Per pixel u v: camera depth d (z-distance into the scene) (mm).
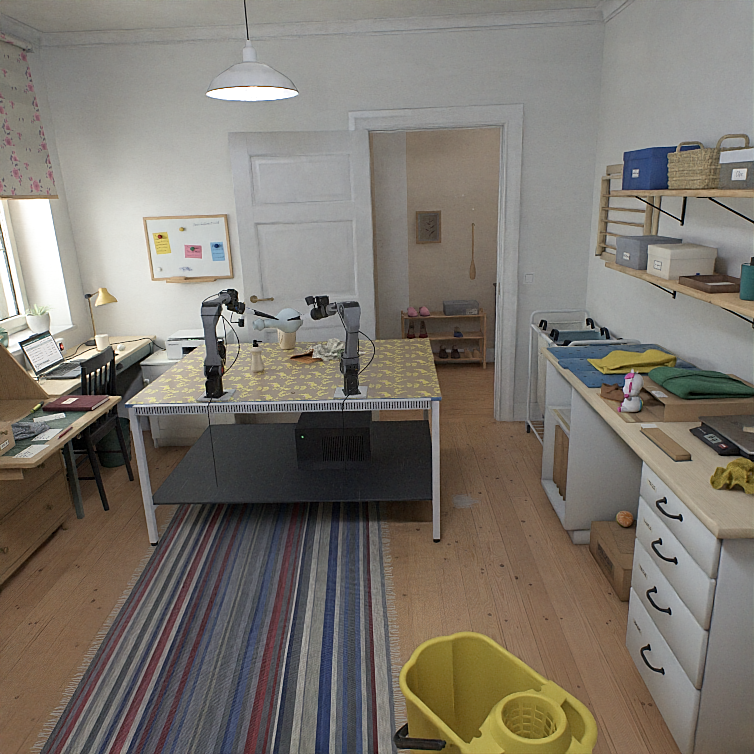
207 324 2841
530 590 2670
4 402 3090
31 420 2819
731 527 1491
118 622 2566
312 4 3454
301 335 4257
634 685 2153
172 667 2309
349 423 3365
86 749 1983
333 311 2978
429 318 6062
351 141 3977
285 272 4111
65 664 2352
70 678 2282
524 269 4281
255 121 4044
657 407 2288
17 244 4090
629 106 3478
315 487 3179
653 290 3218
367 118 4005
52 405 2955
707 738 1699
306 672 2258
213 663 2320
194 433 4282
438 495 2977
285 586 2754
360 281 4244
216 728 2038
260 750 1952
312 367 3377
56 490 3170
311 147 3929
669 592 1793
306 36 3879
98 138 4100
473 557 2922
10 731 2068
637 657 2052
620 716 2031
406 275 5944
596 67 3903
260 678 2239
